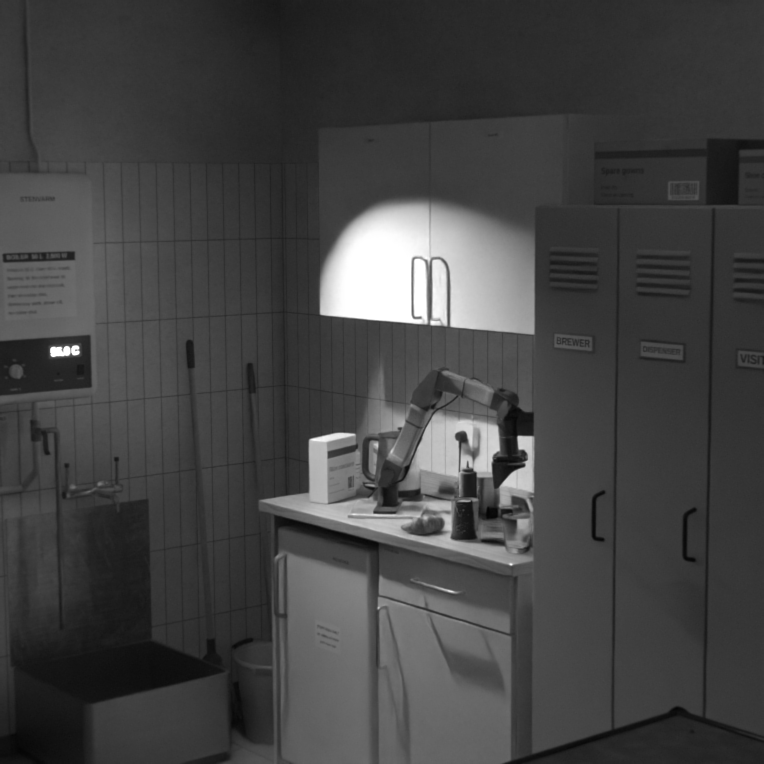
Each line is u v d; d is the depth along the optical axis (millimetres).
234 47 5686
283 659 5163
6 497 5286
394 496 4932
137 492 5598
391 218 4892
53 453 5380
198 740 5222
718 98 4290
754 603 3640
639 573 3907
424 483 5345
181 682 5171
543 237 4071
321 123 5654
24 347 4881
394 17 5301
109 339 5475
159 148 5531
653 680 3899
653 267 3795
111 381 5494
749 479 3623
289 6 5746
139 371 5560
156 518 5656
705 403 3705
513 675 4327
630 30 4511
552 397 4092
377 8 5365
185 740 5190
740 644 3681
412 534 4633
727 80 4262
